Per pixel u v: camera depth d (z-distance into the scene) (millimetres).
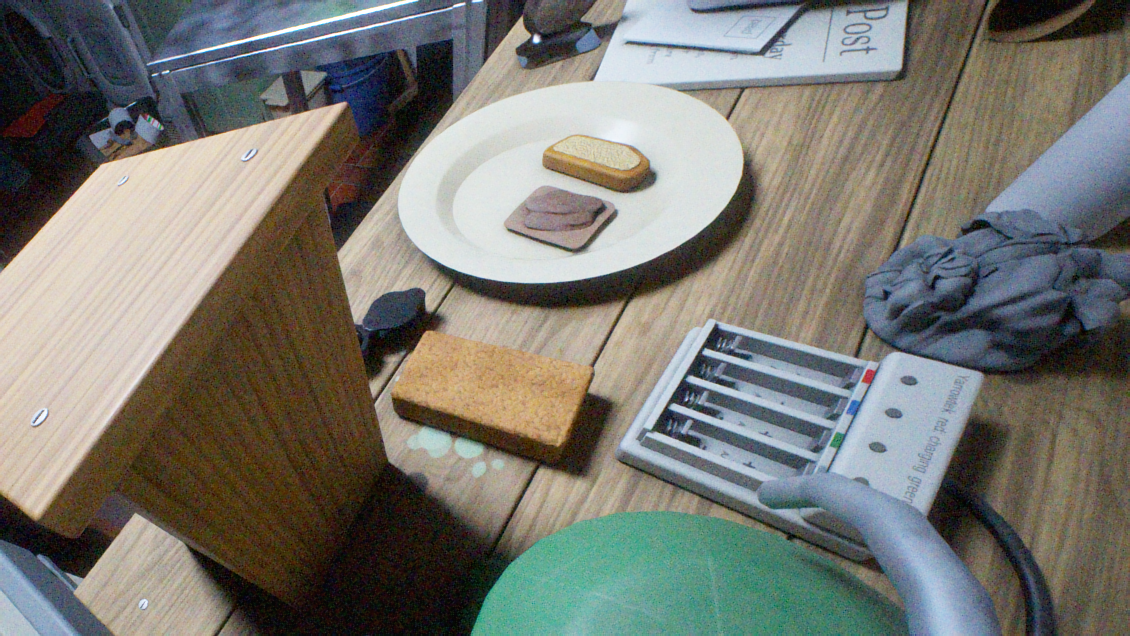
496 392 287
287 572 233
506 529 276
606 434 283
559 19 452
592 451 281
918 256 256
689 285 312
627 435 265
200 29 810
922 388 217
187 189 155
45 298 160
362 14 663
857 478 208
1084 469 214
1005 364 236
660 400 253
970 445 230
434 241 374
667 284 317
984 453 227
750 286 299
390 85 2144
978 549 212
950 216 283
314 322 173
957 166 296
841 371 243
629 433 265
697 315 301
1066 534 206
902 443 210
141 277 135
